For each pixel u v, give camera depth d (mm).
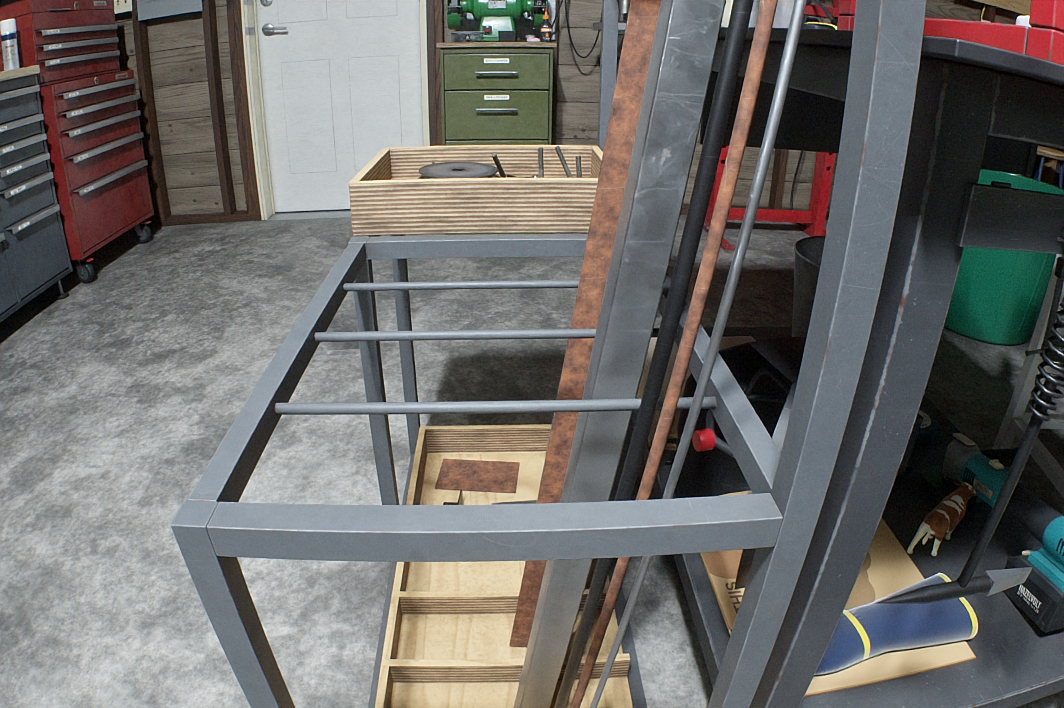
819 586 495
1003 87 318
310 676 929
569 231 893
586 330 636
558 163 1120
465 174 981
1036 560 740
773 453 441
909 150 360
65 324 2085
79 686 842
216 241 2933
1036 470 1391
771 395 916
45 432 1475
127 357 1864
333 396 1691
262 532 365
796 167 3364
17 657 863
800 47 497
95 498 1265
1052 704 812
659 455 460
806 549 396
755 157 3332
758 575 418
